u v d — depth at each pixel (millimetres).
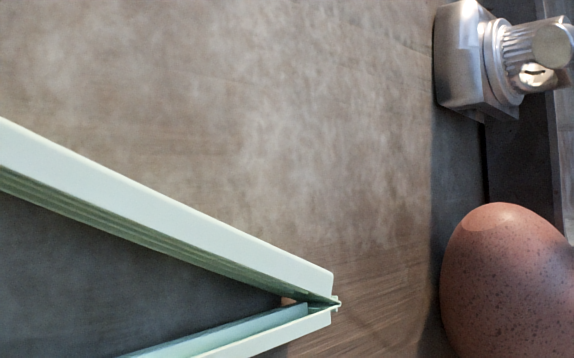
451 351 251
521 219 206
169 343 121
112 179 96
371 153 199
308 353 164
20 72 99
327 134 177
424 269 231
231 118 143
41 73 102
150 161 123
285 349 156
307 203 167
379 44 209
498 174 286
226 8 144
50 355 100
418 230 228
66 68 106
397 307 210
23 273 98
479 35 236
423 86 241
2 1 96
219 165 139
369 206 197
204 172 135
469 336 210
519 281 198
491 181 289
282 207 157
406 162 223
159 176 125
